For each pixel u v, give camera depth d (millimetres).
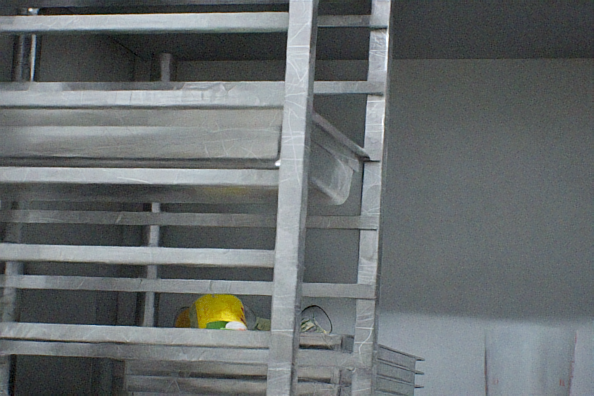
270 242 2921
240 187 1811
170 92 1835
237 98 1815
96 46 2857
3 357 2344
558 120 2828
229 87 2176
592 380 2751
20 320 2587
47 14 2664
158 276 2901
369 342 2082
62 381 2743
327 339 2275
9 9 2532
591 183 2799
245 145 1830
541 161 2825
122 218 2186
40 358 2659
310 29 1780
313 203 2072
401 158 2886
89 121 1874
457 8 2557
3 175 1870
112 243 2941
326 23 2156
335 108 2928
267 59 2960
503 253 2818
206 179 1810
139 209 2991
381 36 2137
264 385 2287
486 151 2851
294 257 1747
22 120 1895
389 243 2869
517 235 2817
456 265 2835
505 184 2834
